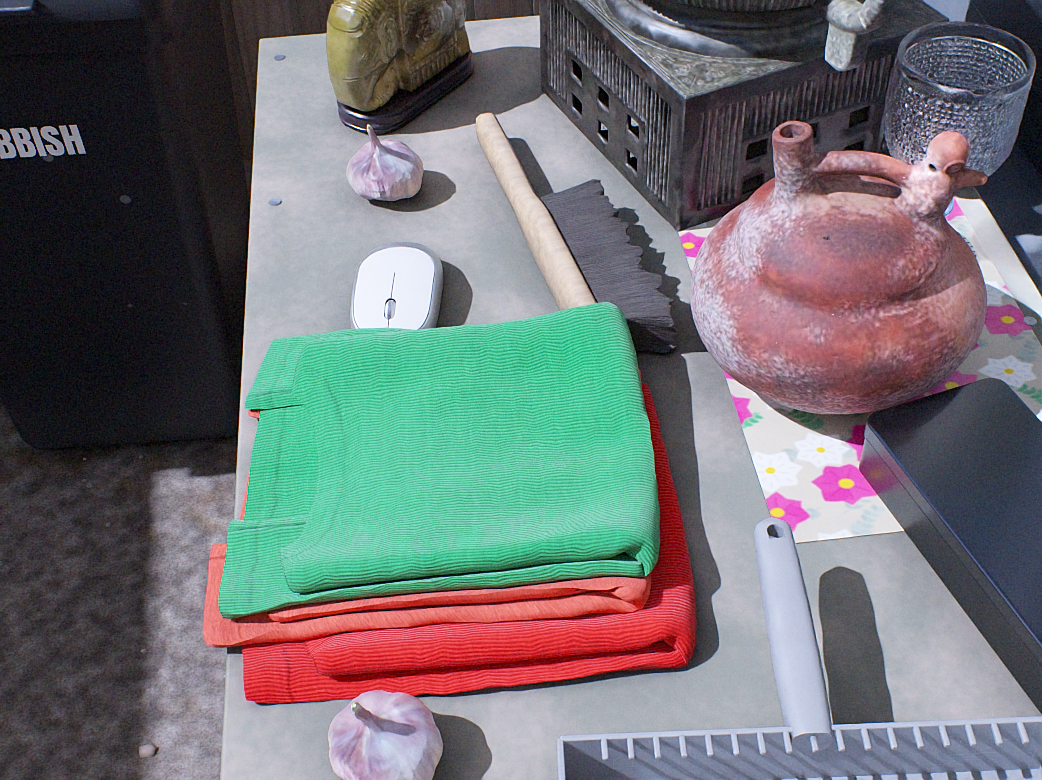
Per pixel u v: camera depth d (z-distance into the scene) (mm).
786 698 649
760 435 844
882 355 773
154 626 1938
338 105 1105
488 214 1020
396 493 778
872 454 793
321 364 851
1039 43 1058
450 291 955
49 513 2100
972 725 640
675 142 949
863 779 669
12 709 1844
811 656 660
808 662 658
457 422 817
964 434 778
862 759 659
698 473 823
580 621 722
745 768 662
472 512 759
